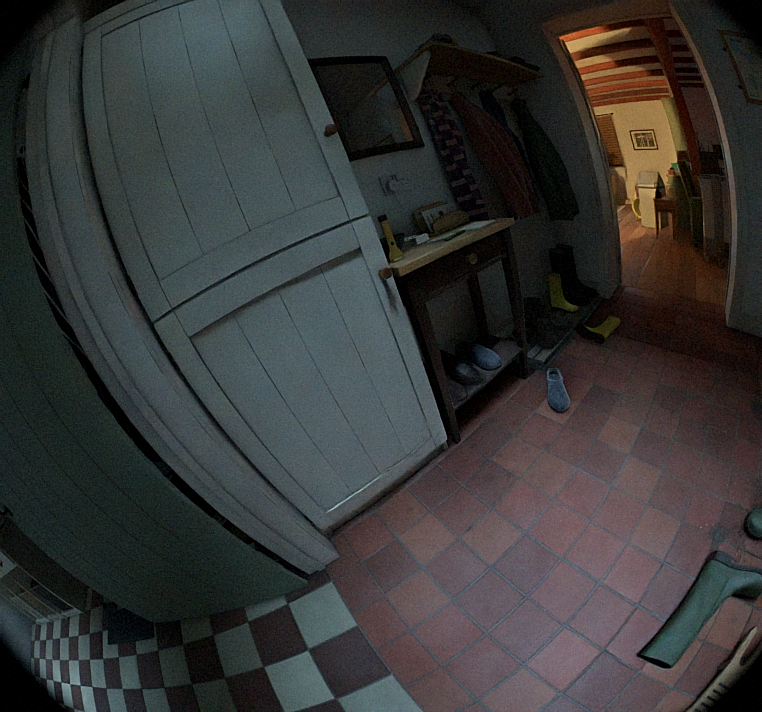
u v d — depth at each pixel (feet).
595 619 1.180
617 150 12.141
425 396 3.166
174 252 1.603
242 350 2.065
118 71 0.700
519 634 1.408
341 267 2.329
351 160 2.985
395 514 3.122
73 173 0.766
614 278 5.372
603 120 11.439
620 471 2.333
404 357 2.874
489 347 4.401
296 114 1.730
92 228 1.002
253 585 2.141
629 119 9.864
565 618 1.347
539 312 4.499
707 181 3.229
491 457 3.378
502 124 3.558
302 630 1.937
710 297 3.566
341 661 1.564
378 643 1.714
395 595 2.181
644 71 4.191
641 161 11.224
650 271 5.582
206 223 1.675
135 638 1.381
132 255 1.405
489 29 3.203
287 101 1.648
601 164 4.147
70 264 0.941
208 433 1.765
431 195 3.744
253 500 2.054
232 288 1.892
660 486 1.869
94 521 1.233
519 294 3.676
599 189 4.174
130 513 1.397
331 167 2.011
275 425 2.355
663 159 9.618
